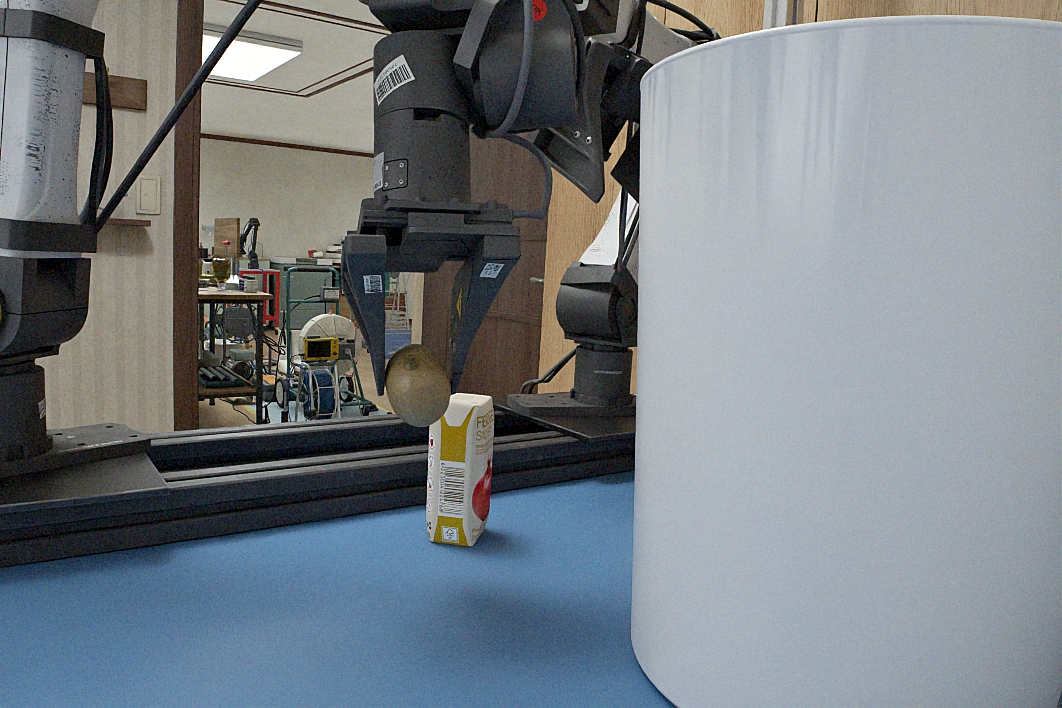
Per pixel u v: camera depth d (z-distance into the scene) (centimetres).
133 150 227.0
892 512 28.2
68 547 47.9
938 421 27.3
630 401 82.8
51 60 46.3
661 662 36.3
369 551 53.0
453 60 42.7
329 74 545.2
